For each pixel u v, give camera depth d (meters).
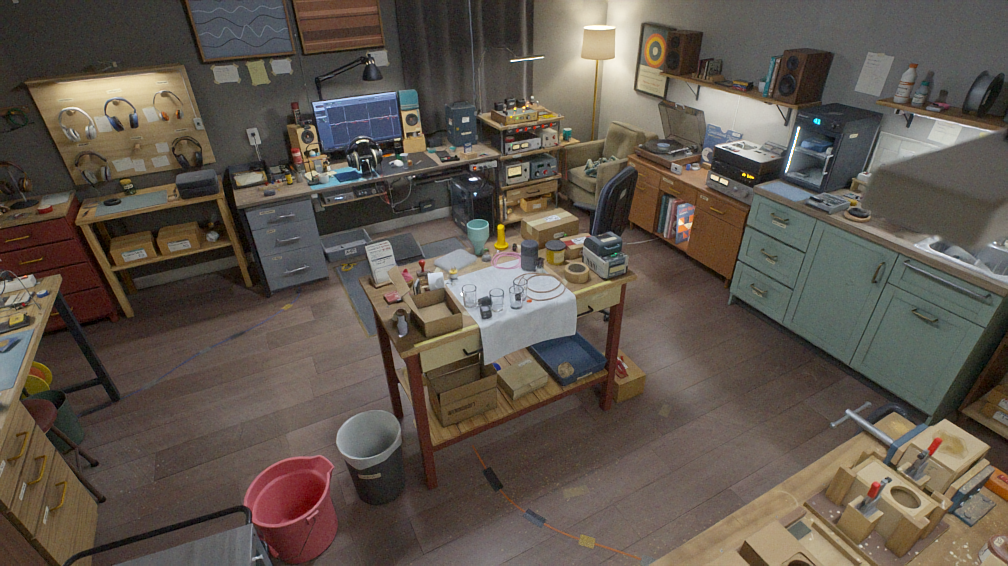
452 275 2.268
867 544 1.216
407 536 2.201
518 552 2.135
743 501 2.315
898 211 0.316
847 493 1.279
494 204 4.718
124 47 3.175
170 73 3.322
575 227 2.568
